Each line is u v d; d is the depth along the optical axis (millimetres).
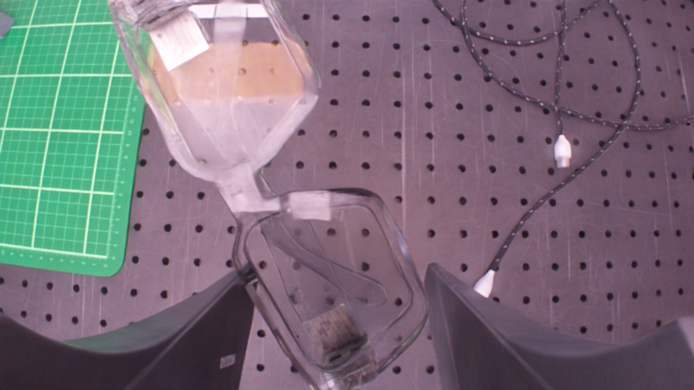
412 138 348
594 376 52
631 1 375
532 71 360
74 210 332
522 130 351
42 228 329
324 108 351
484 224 338
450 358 119
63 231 329
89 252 326
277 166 343
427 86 355
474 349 99
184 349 86
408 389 317
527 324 90
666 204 343
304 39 360
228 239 333
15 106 345
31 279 325
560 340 77
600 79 360
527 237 337
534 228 338
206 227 334
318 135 347
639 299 330
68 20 359
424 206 340
